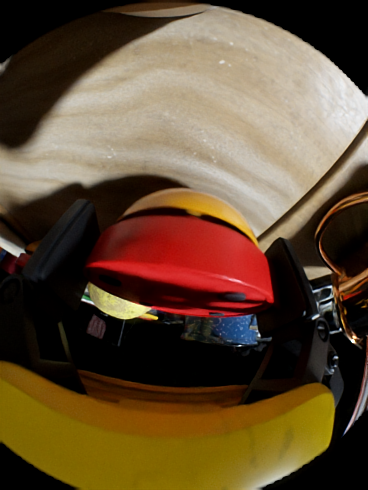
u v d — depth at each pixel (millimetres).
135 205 52
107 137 57
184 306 75
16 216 142
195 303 63
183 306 75
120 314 132
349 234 62
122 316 136
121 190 89
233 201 80
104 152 65
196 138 54
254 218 87
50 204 111
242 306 56
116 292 79
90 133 55
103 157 68
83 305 4075
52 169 76
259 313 61
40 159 67
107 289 78
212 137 51
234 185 71
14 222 149
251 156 54
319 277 130
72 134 54
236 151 54
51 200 106
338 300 62
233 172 64
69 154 66
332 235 72
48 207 116
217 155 59
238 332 188
